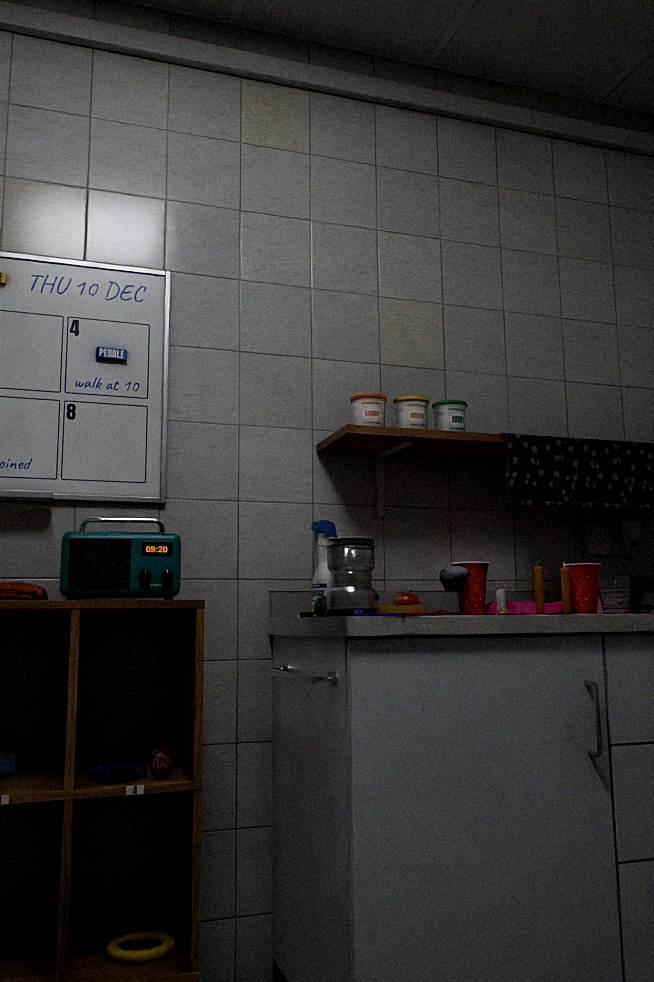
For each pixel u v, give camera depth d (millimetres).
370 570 1846
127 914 1929
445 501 2362
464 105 2558
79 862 1915
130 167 2225
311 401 2282
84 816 1933
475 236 2534
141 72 2277
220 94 2341
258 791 2075
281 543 2193
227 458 2183
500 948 1603
